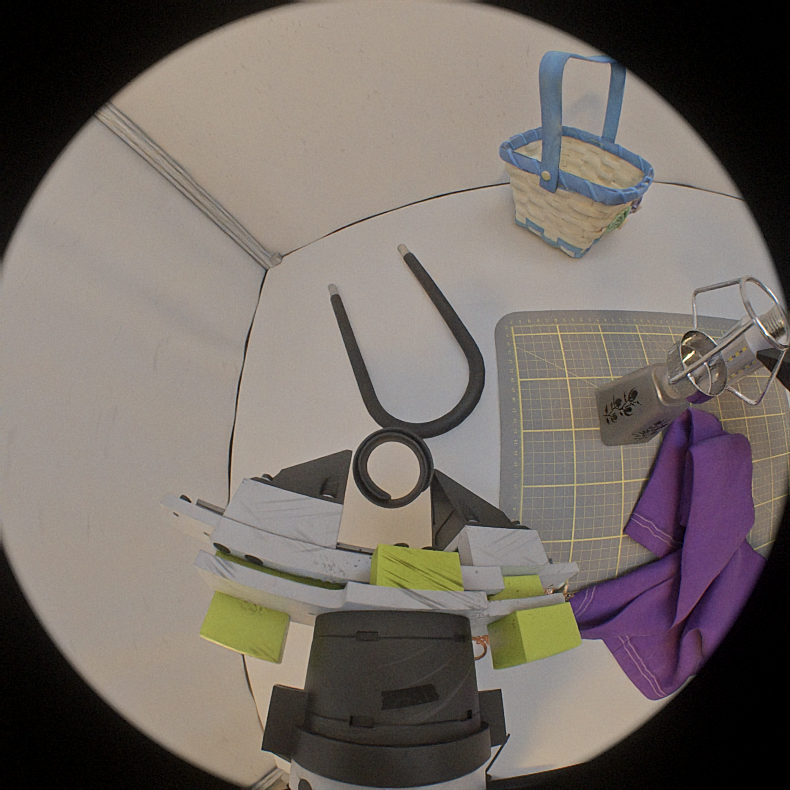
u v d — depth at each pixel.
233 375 0.378
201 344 0.318
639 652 0.094
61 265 0.110
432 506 0.146
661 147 0.138
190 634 0.188
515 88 0.155
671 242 0.183
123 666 0.090
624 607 0.118
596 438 0.186
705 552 0.083
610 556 0.150
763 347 0.061
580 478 0.183
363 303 0.332
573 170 0.218
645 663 0.085
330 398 0.305
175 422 0.271
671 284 0.179
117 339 0.197
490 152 0.266
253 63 0.113
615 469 0.171
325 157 0.280
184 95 0.116
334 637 0.055
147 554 0.189
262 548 0.070
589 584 0.149
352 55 0.129
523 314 0.245
